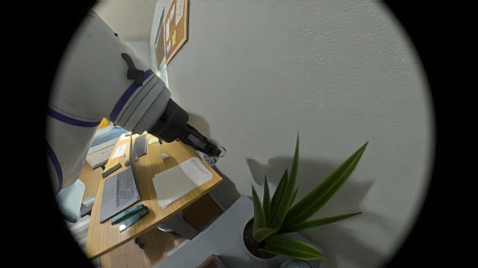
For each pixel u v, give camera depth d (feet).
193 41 1.134
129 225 0.647
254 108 0.847
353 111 0.374
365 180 0.380
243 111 0.948
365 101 0.315
